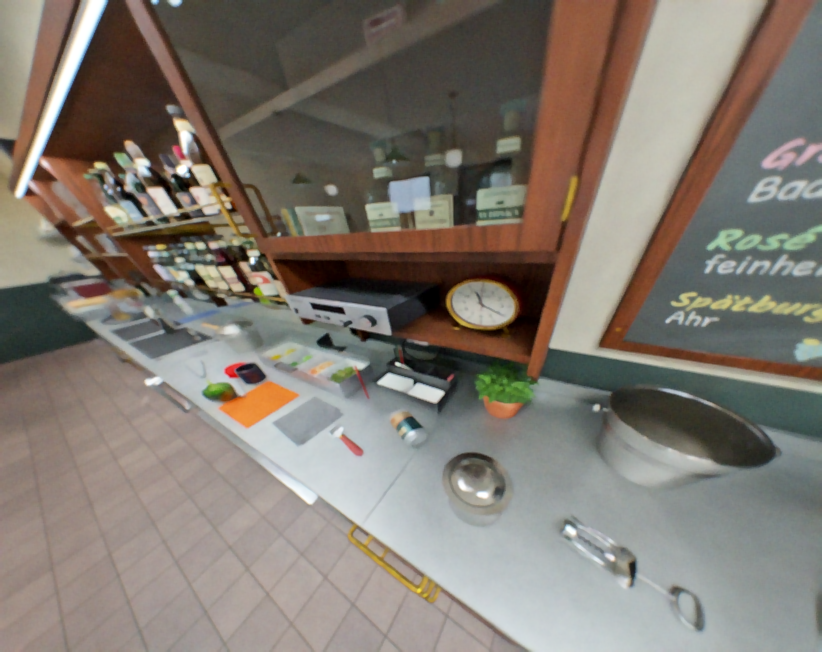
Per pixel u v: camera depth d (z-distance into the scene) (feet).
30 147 3.181
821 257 1.169
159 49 1.306
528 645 1.064
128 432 5.783
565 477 1.717
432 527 1.499
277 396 2.799
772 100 0.989
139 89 2.164
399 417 2.129
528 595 1.203
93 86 2.073
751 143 1.072
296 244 1.760
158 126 2.889
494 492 1.337
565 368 2.303
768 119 1.018
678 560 1.279
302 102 1.188
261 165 1.903
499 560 1.333
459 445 2.023
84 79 1.978
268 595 3.003
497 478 1.408
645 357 1.888
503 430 2.129
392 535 1.476
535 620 1.128
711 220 1.266
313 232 1.994
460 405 2.451
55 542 3.725
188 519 3.887
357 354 3.579
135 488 4.447
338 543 3.442
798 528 1.363
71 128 2.767
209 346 4.238
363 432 2.226
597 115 0.753
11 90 4.376
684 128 1.159
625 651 1.031
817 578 1.183
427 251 1.268
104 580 3.258
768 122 1.022
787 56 0.922
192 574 3.246
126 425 6.011
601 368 2.124
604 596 1.181
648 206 1.377
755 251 1.258
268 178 1.966
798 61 0.918
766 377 1.596
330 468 1.918
